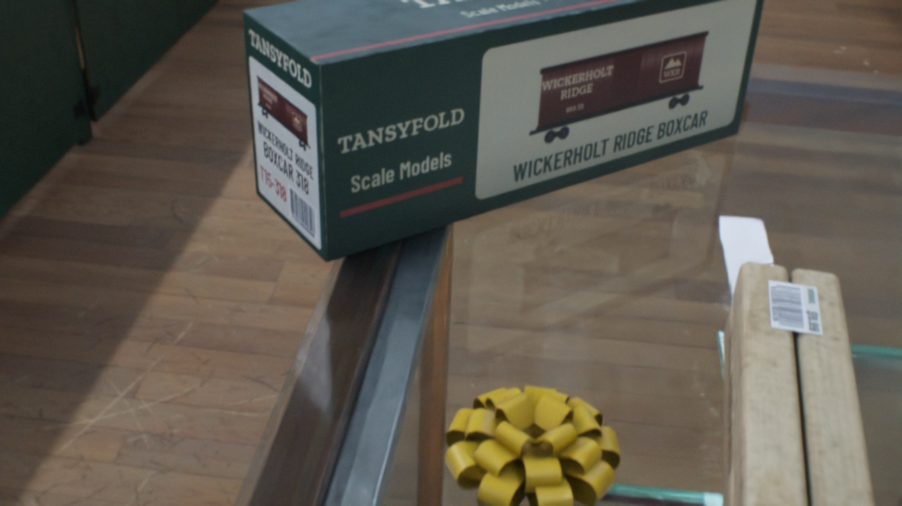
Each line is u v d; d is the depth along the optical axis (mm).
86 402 1823
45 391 1843
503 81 526
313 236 520
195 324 2036
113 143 2702
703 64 613
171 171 2579
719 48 614
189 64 3185
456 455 384
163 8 3089
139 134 2752
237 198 2474
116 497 1631
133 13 2873
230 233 2335
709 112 639
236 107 2922
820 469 341
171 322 2038
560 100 557
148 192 2483
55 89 2462
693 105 626
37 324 2014
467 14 521
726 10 601
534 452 384
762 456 345
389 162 509
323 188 493
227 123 2830
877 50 3561
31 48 2324
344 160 492
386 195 518
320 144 480
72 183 2507
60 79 2482
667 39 583
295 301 2117
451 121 519
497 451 377
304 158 501
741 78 641
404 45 481
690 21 587
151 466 1695
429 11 523
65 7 2495
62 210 2395
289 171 522
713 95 633
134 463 1699
